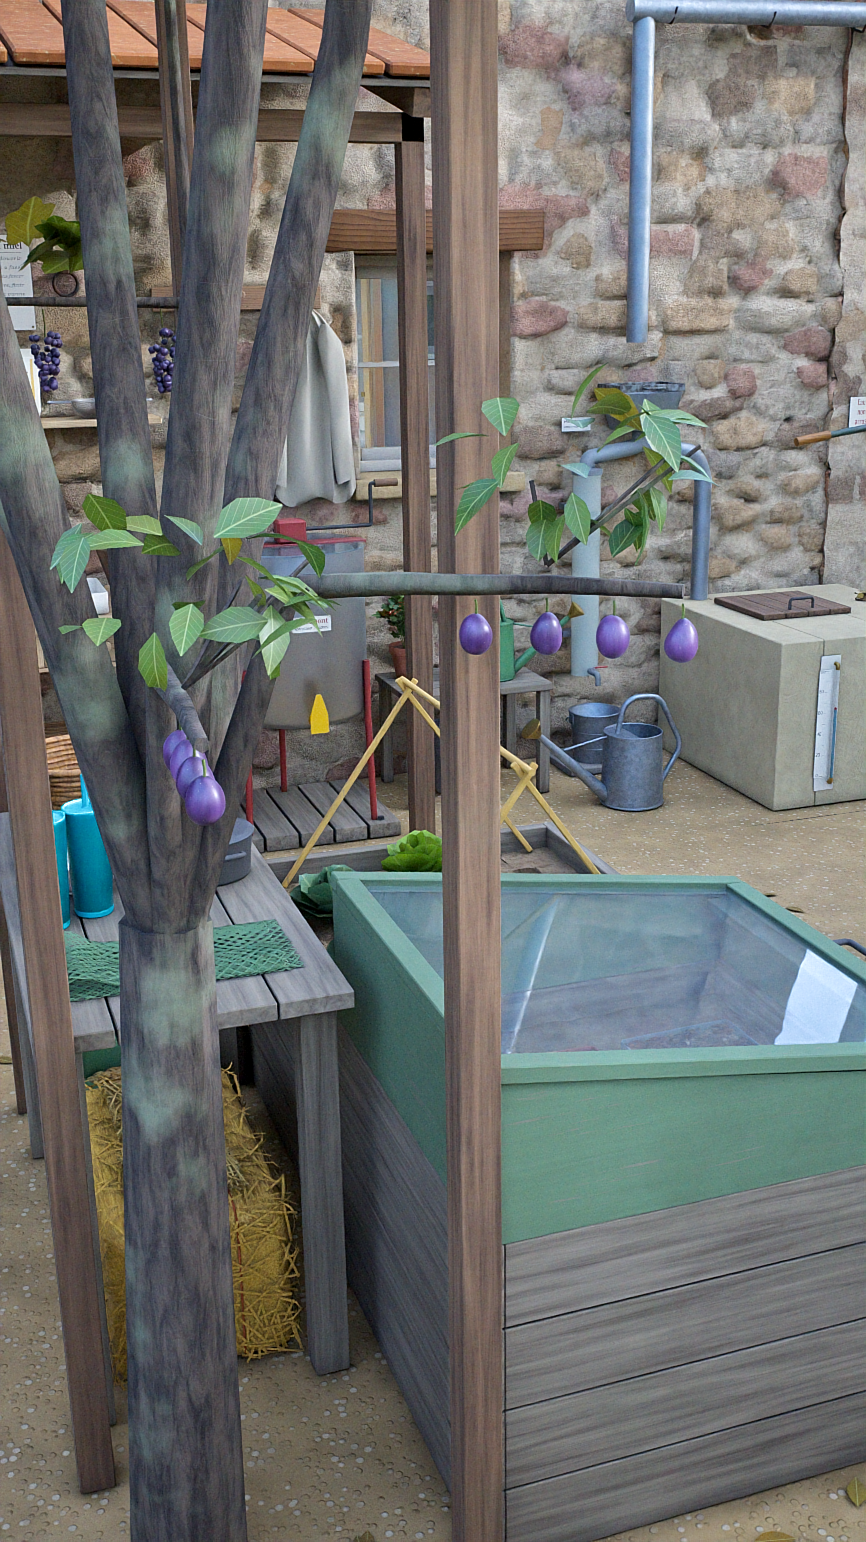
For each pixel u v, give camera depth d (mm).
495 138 1589
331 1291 2613
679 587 1554
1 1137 3432
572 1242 2123
